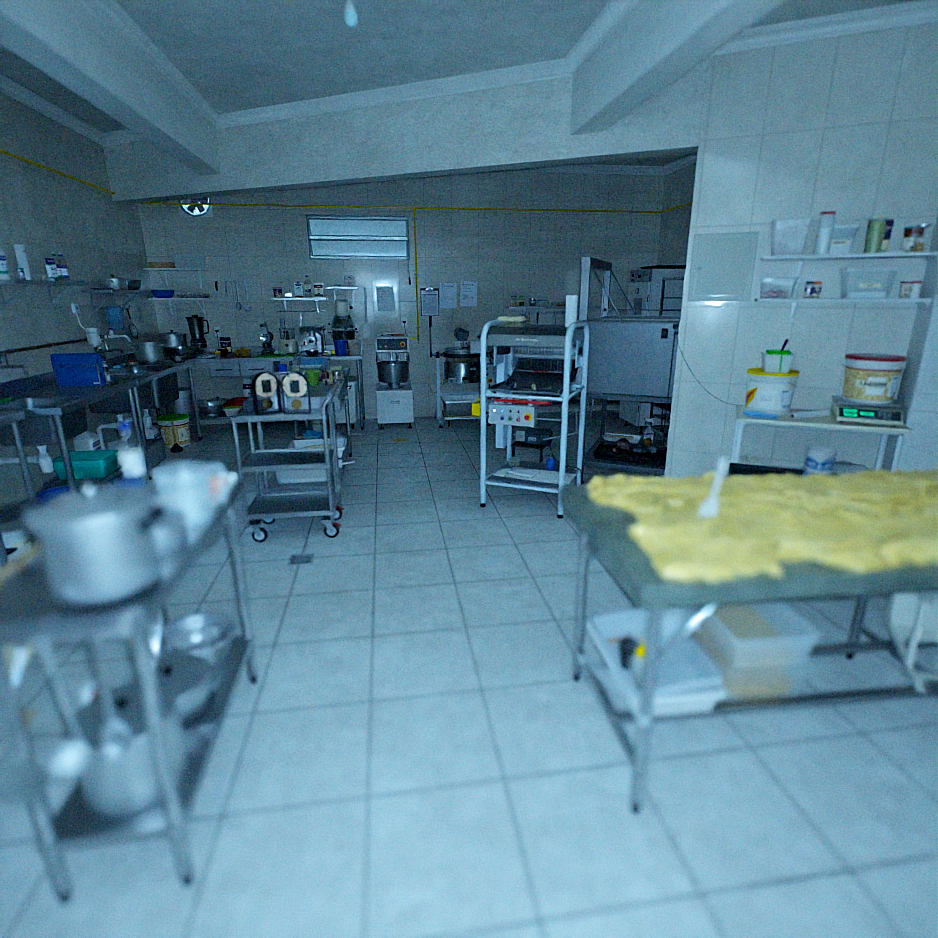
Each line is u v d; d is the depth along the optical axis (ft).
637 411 20.822
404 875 5.157
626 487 6.798
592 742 6.673
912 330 11.223
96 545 4.019
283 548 11.792
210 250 21.274
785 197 11.501
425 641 8.622
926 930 4.696
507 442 15.409
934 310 10.321
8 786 4.210
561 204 22.670
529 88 12.786
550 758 6.446
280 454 12.465
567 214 22.816
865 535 5.449
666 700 5.956
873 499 6.536
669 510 6.268
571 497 6.767
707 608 5.127
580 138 12.662
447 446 19.590
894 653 7.364
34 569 4.766
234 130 16.034
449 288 22.969
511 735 6.783
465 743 6.666
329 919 4.797
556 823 5.656
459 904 4.910
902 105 10.435
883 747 6.582
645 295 19.734
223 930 4.717
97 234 17.427
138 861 5.294
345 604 9.657
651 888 5.035
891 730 6.836
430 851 5.377
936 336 10.366
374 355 23.303
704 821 5.671
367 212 21.698
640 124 12.138
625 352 14.242
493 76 12.885
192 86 13.648
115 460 14.529
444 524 12.982
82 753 4.278
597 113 11.167
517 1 9.768
